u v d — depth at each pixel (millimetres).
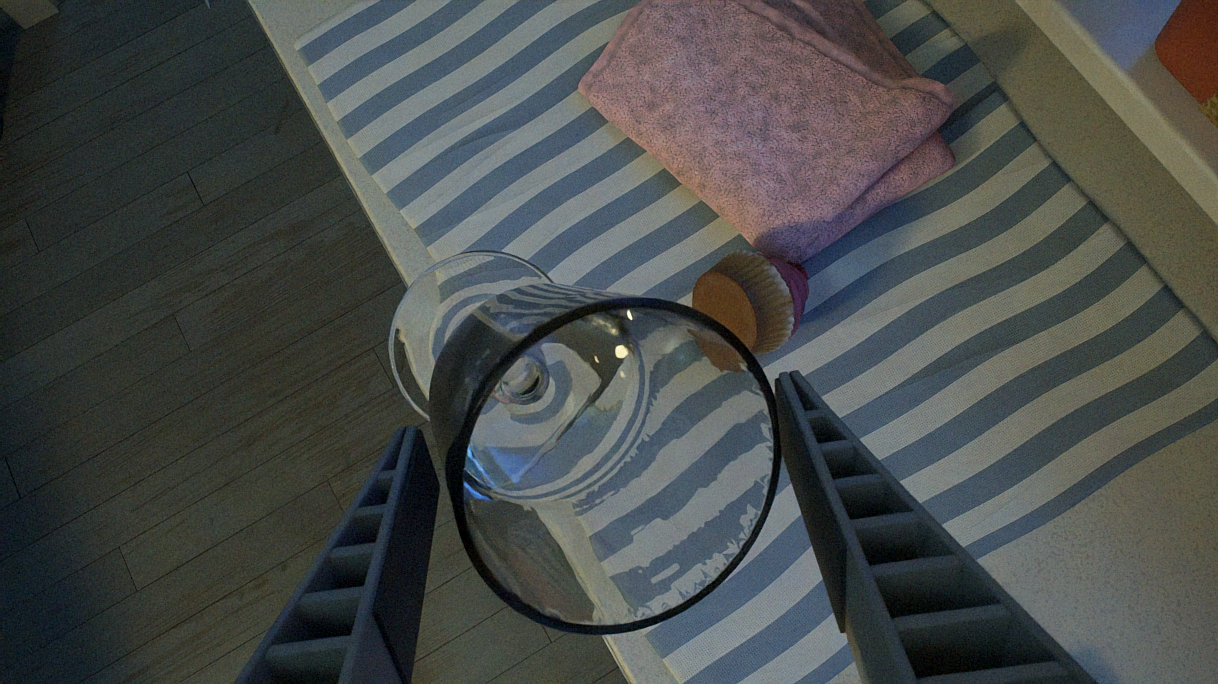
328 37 652
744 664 511
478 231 600
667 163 589
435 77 637
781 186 557
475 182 611
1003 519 523
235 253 1612
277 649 134
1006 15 619
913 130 554
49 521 1495
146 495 1496
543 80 630
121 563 1466
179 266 1612
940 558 130
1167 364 542
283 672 135
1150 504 521
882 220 582
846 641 510
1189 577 508
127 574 1460
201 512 1481
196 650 1418
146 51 1751
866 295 568
